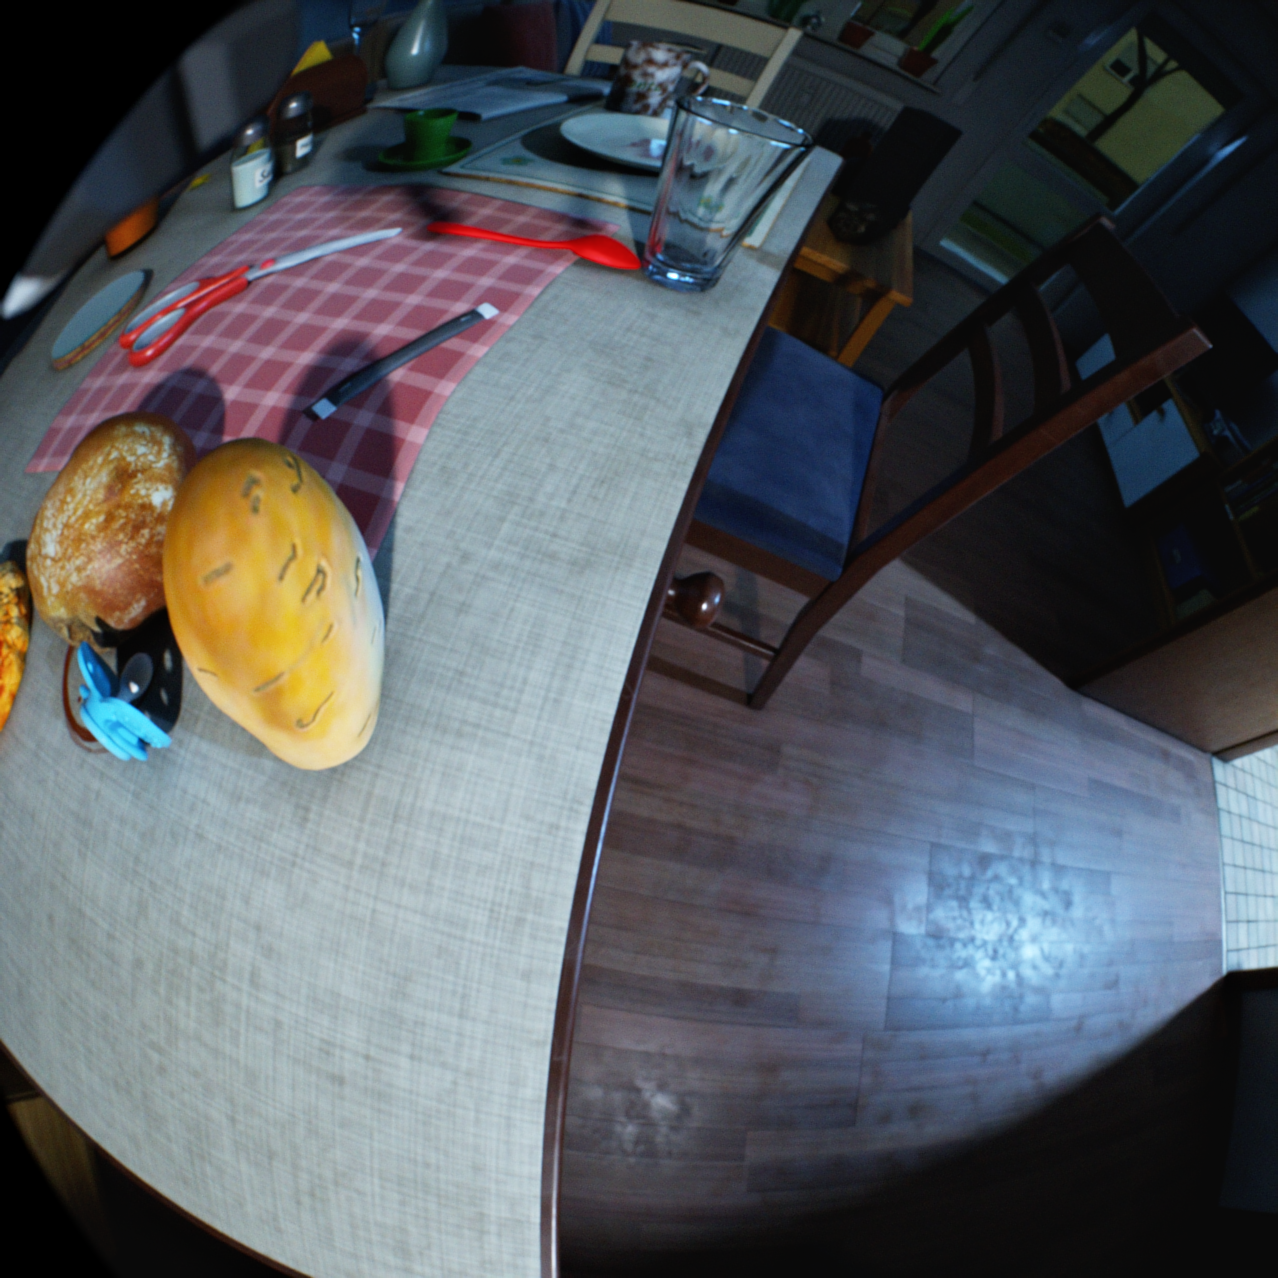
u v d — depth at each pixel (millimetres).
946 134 860
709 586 288
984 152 1795
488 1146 117
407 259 200
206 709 111
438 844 146
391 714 150
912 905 1055
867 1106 862
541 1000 145
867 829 1069
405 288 195
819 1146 796
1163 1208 1056
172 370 108
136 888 76
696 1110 738
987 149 1777
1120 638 1764
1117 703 1560
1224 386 1861
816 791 1046
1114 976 1246
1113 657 1393
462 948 139
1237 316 1764
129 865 76
